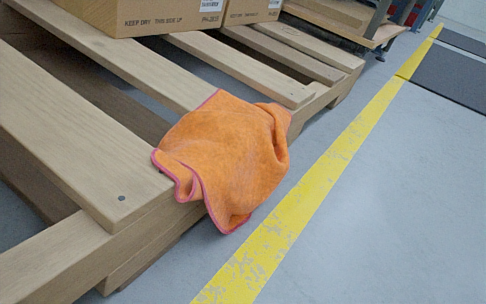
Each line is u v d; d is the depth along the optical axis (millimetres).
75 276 235
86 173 272
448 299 436
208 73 819
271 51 717
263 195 406
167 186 287
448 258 504
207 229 415
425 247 510
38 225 353
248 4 798
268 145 401
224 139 375
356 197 566
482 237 577
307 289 385
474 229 591
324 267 419
